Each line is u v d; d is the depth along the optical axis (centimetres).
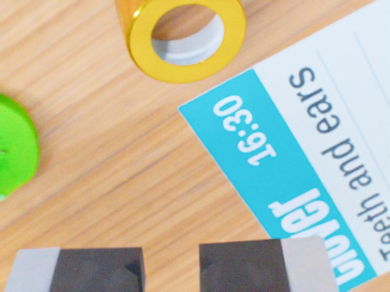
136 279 10.1
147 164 30.5
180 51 26.9
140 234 32.4
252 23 27.8
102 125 29.0
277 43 28.5
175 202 31.8
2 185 28.9
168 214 32.1
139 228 32.2
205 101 29.2
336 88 30.0
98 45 27.1
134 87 28.4
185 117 29.4
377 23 28.7
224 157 30.9
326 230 34.3
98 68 27.6
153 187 31.2
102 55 27.4
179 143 30.2
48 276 10.2
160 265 33.7
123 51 27.5
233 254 10.6
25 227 31.1
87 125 28.9
